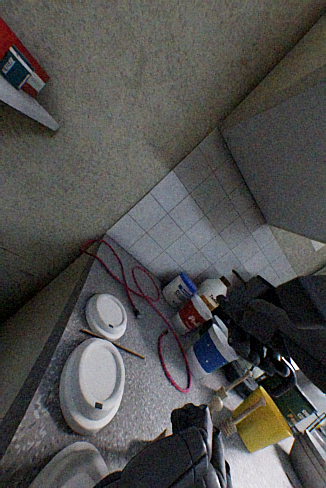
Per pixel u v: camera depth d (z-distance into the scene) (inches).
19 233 21.52
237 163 22.89
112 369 9.33
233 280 31.84
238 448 15.41
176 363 15.61
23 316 19.54
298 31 19.79
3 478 5.67
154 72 18.22
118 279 16.98
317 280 3.19
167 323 19.30
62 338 8.92
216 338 16.32
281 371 8.08
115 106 18.54
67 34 16.39
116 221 23.24
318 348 5.68
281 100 13.13
